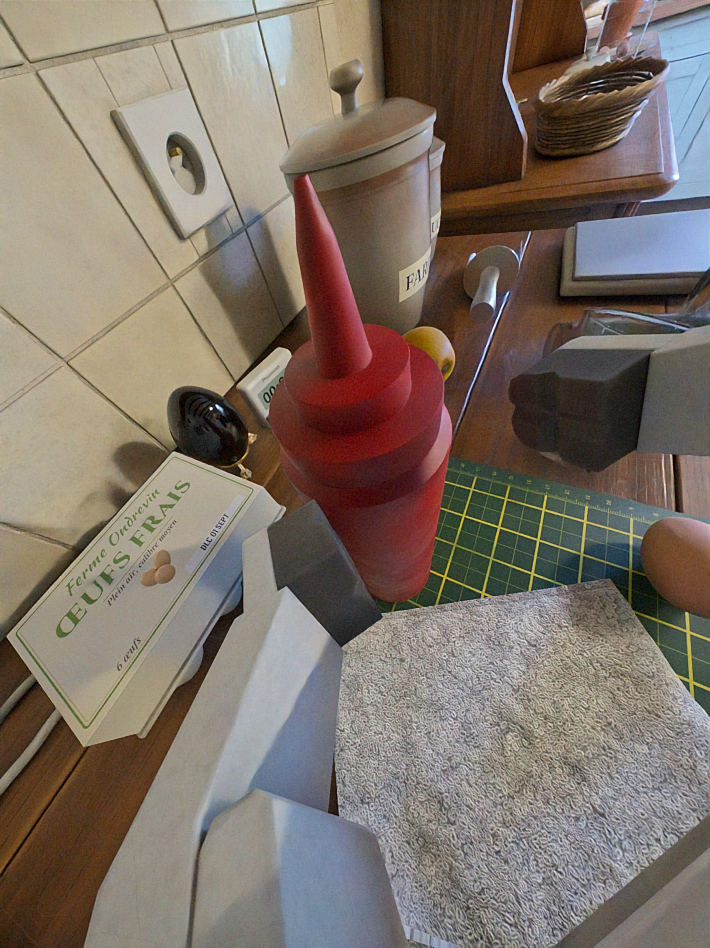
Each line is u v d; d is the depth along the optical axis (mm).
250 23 287
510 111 469
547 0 1014
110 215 236
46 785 186
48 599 182
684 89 1584
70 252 222
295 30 330
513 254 324
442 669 166
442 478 86
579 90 658
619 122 484
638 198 436
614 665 149
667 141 481
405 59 475
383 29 461
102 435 274
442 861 130
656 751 132
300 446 69
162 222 269
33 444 234
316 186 246
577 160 514
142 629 157
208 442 248
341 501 75
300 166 240
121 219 243
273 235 382
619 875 116
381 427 66
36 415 230
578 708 145
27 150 191
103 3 203
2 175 186
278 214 379
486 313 310
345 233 268
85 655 156
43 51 186
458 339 343
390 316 334
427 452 75
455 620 178
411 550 111
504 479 230
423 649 174
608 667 150
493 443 253
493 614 175
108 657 153
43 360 225
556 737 141
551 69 1032
